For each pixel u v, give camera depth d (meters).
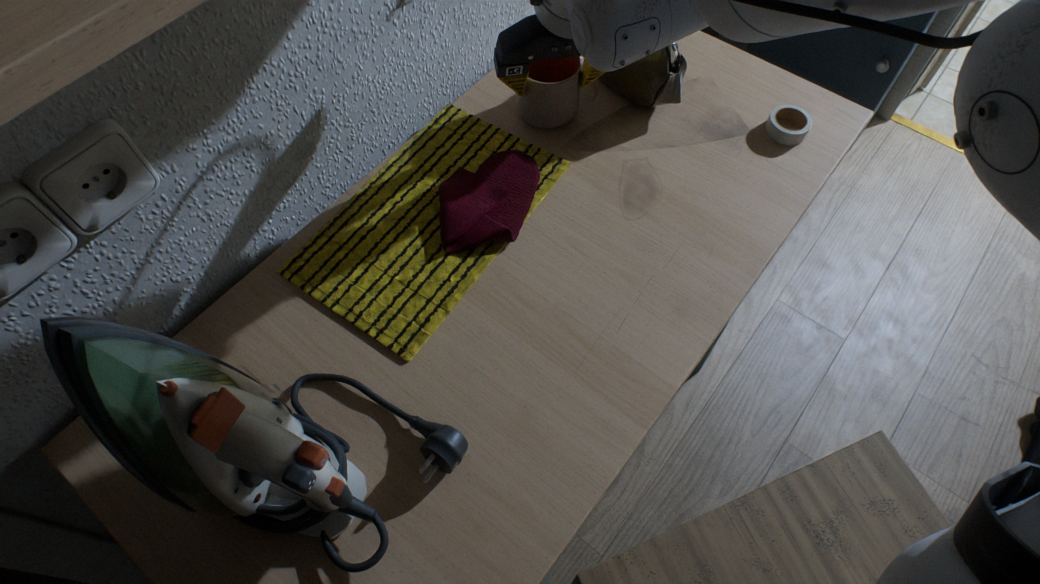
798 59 1.822
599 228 0.730
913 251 1.754
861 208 1.832
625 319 0.668
